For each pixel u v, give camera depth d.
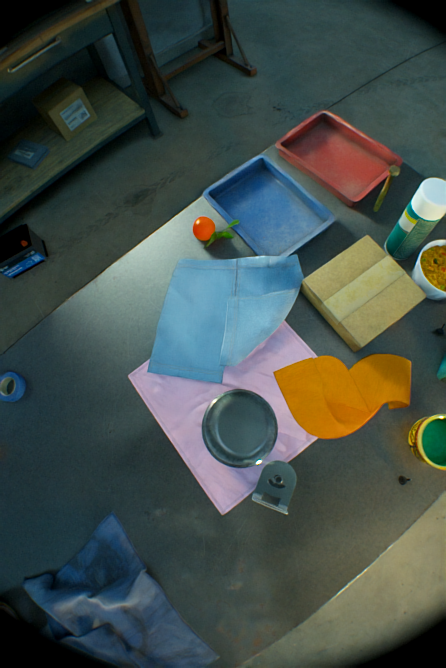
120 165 1.959
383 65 2.031
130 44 1.996
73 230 1.842
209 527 0.544
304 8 2.363
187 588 0.515
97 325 0.686
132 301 0.694
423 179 0.713
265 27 2.297
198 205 0.753
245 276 0.674
